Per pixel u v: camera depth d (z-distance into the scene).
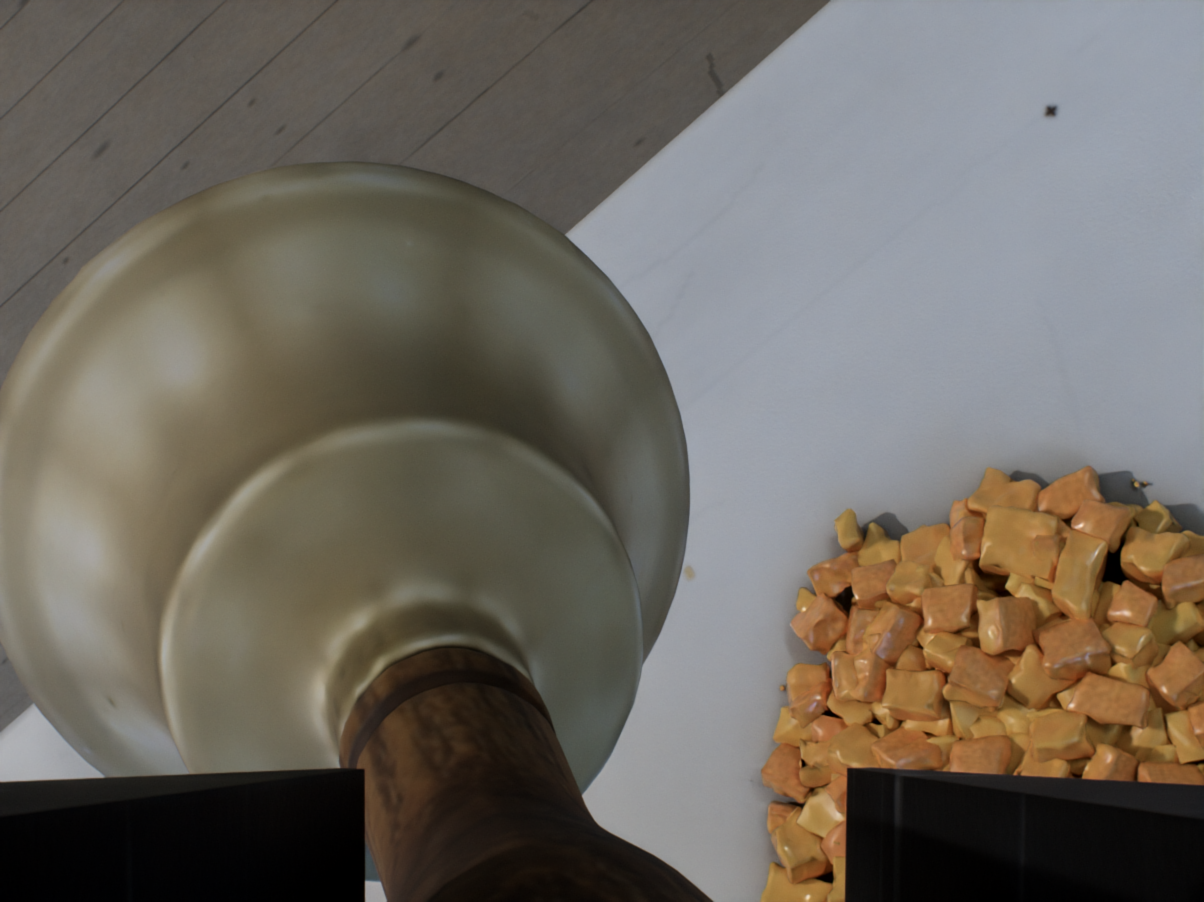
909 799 0.086
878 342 0.344
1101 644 0.295
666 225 0.373
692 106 1.257
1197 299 0.315
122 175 1.532
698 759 0.347
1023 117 0.337
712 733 0.346
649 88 1.277
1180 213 0.319
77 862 0.060
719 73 1.250
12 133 1.613
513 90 1.338
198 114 1.499
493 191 1.330
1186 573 0.295
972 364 0.333
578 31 1.318
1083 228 0.328
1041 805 0.068
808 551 0.343
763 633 0.345
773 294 0.357
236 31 1.495
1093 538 0.305
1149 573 0.299
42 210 1.574
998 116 0.340
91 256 1.532
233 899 0.077
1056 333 0.327
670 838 0.346
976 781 0.081
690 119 1.255
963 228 0.339
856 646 0.321
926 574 0.318
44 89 1.602
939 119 0.346
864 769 0.096
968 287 0.337
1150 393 0.316
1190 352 0.314
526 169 1.319
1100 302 0.323
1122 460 0.316
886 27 0.355
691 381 0.363
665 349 0.367
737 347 0.359
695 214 0.370
